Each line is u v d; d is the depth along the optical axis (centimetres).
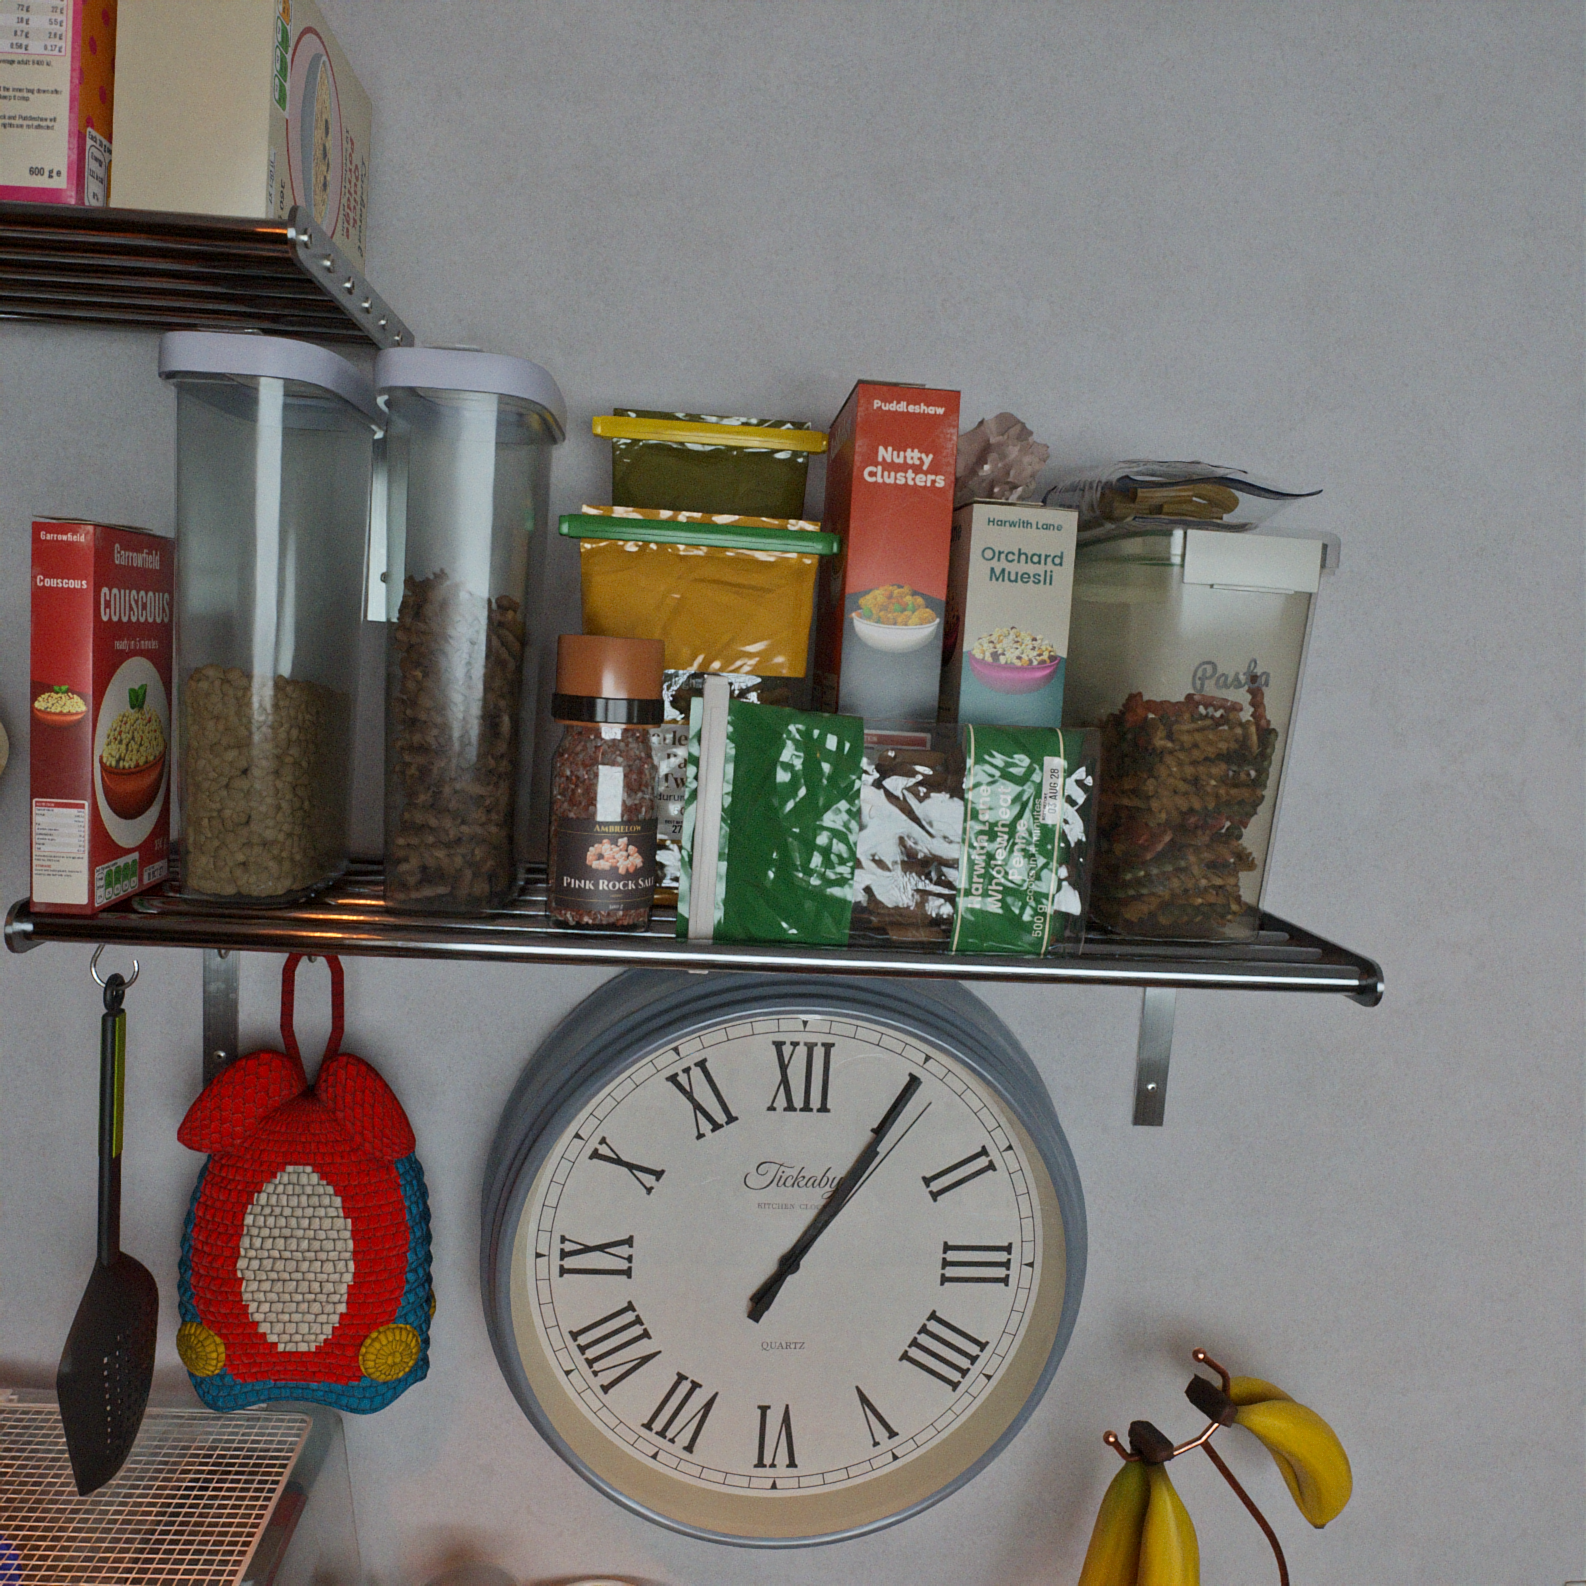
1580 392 96.9
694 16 88.3
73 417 87.5
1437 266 94.8
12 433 87.2
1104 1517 90.6
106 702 65.1
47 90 61.9
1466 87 93.6
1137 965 70.1
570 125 88.4
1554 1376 106.0
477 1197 96.0
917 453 74.4
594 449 90.9
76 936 64.7
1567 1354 105.8
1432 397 95.9
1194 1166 100.9
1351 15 92.3
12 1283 93.6
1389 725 98.4
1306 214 93.6
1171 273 93.1
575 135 88.5
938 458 74.5
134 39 62.5
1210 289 93.5
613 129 88.6
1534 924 101.3
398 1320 88.3
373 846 92.5
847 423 78.5
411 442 89.7
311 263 63.9
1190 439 94.6
